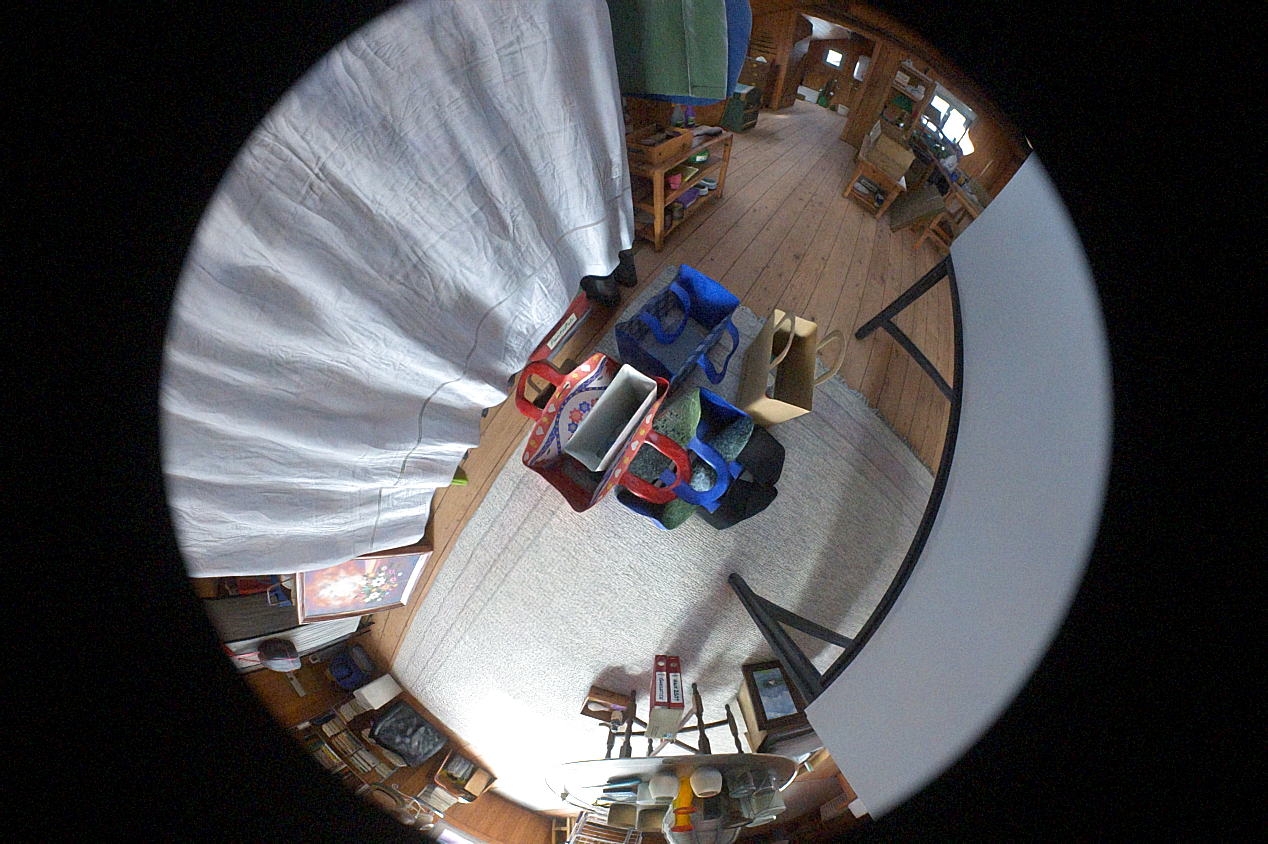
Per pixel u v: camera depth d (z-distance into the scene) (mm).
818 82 1676
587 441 830
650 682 800
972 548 143
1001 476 137
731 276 1166
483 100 164
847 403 996
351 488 352
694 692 714
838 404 999
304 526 223
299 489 221
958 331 342
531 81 177
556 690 802
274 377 137
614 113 347
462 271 387
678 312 1134
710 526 947
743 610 857
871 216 1261
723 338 1095
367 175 124
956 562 160
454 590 938
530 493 1018
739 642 821
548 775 274
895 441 935
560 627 888
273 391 140
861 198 1213
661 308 1049
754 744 406
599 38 147
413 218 236
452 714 714
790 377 885
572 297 747
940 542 214
